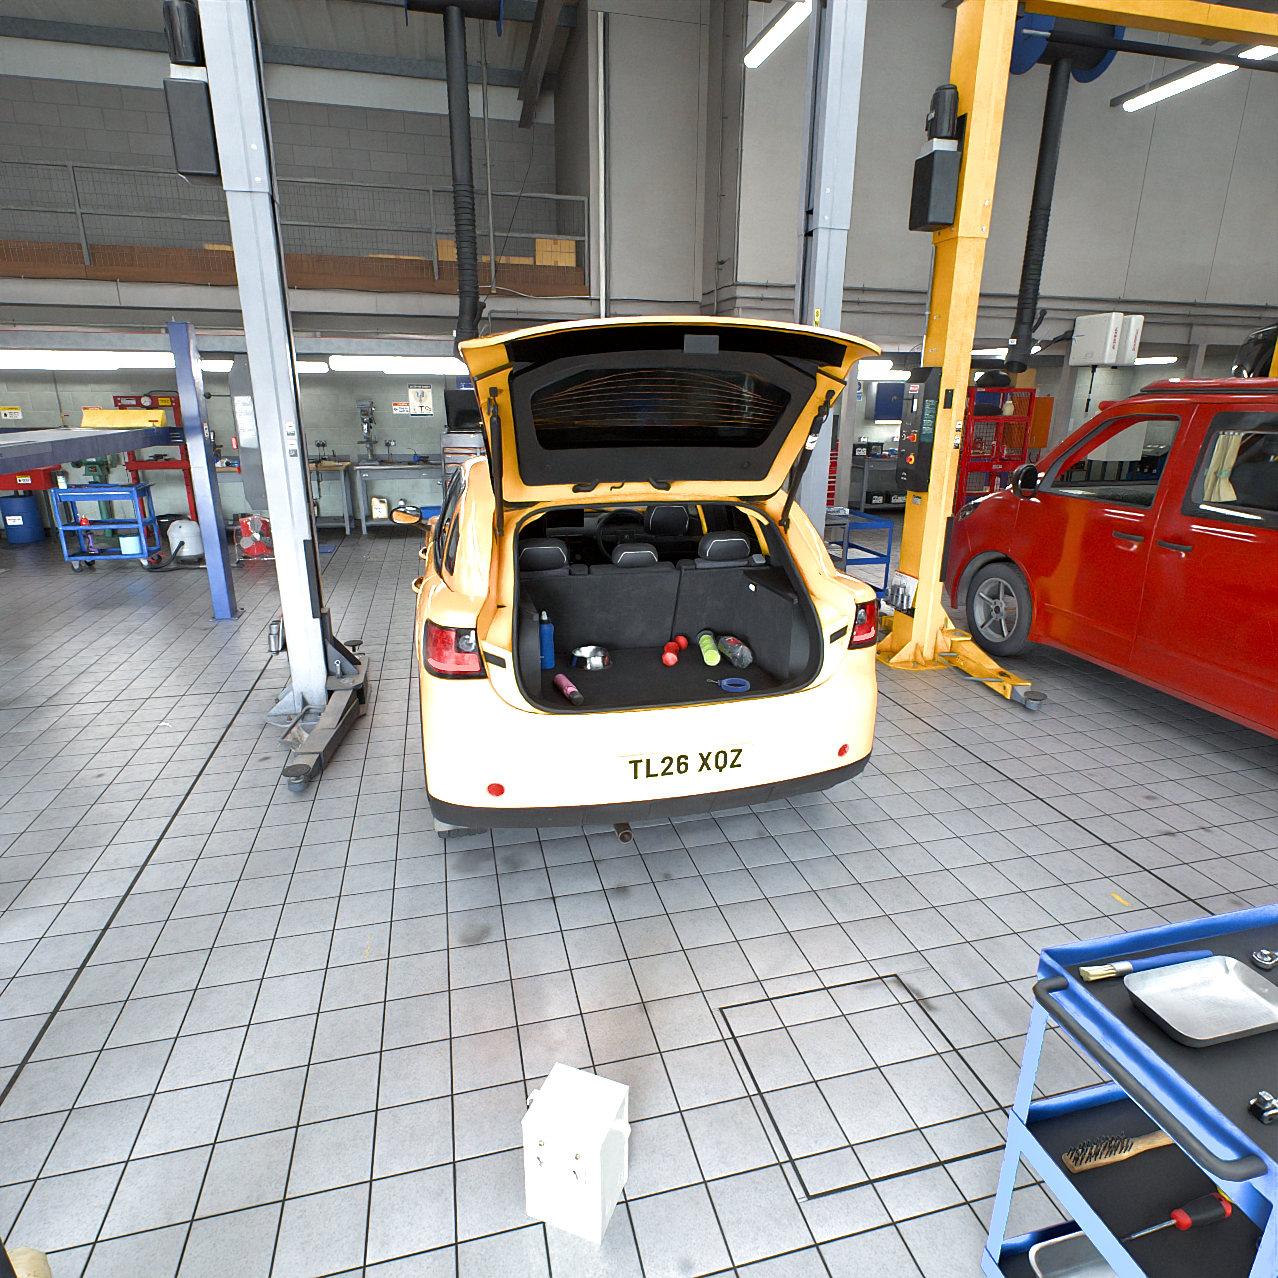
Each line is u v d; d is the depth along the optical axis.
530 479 2.873
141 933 2.709
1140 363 13.257
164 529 9.988
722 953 2.631
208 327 7.757
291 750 4.102
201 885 2.977
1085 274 8.827
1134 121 8.447
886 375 12.083
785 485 5.116
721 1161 1.917
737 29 7.463
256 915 2.806
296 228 9.773
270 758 4.010
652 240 8.617
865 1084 2.134
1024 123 8.154
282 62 8.994
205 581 7.747
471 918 2.798
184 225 9.478
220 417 10.167
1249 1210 1.045
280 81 9.303
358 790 3.695
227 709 4.626
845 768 3.048
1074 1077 2.160
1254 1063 1.166
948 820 3.466
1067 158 8.380
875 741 4.255
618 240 8.530
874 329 8.432
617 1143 1.768
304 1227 1.759
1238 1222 1.291
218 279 7.711
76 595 7.185
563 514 5.031
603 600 3.311
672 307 8.892
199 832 3.332
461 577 2.775
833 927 2.764
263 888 2.959
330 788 3.711
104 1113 2.033
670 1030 2.311
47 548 9.317
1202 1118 1.060
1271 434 3.983
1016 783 3.805
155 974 2.519
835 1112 2.050
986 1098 2.094
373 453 10.755
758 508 3.160
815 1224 1.772
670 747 2.722
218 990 2.453
